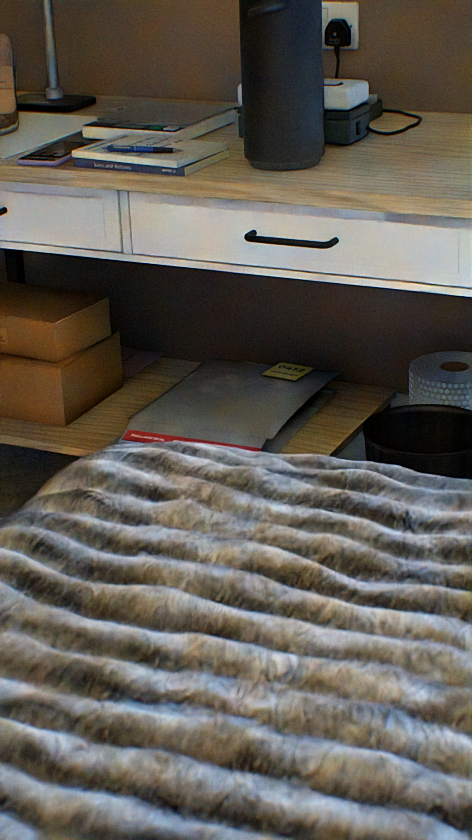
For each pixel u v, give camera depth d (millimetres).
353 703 970
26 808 884
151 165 2362
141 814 866
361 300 2984
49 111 2906
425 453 2719
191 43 2944
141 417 2783
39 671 1023
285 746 925
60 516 1215
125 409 2915
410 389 2788
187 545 1185
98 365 2928
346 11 2770
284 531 1198
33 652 1038
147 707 975
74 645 1054
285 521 1228
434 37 2723
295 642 1050
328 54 2826
